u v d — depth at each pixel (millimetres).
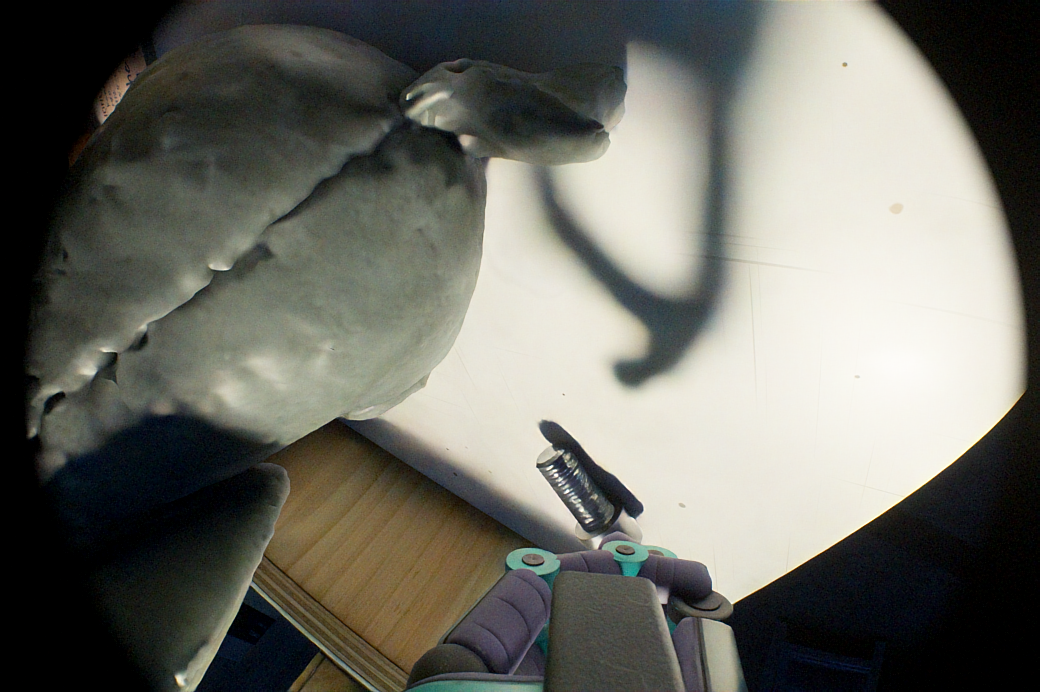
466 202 117
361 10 128
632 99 107
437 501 380
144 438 87
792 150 95
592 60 106
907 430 121
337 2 130
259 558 102
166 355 83
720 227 117
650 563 119
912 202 87
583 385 190
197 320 84
